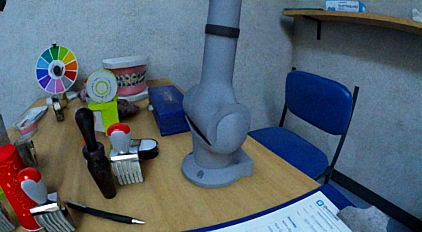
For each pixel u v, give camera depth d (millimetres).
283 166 317
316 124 814
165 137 414
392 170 742
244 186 275
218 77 249
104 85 369
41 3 535
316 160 706
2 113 533
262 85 1339
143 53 883
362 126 957
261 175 298
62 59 586
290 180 280
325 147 1240
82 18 677
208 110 238
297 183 271
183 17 925
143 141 354
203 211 227
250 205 237
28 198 133
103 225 181
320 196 231
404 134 682
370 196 866
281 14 1243
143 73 674
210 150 247
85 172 274
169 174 299
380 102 829
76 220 175
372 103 881
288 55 1393
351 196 980
